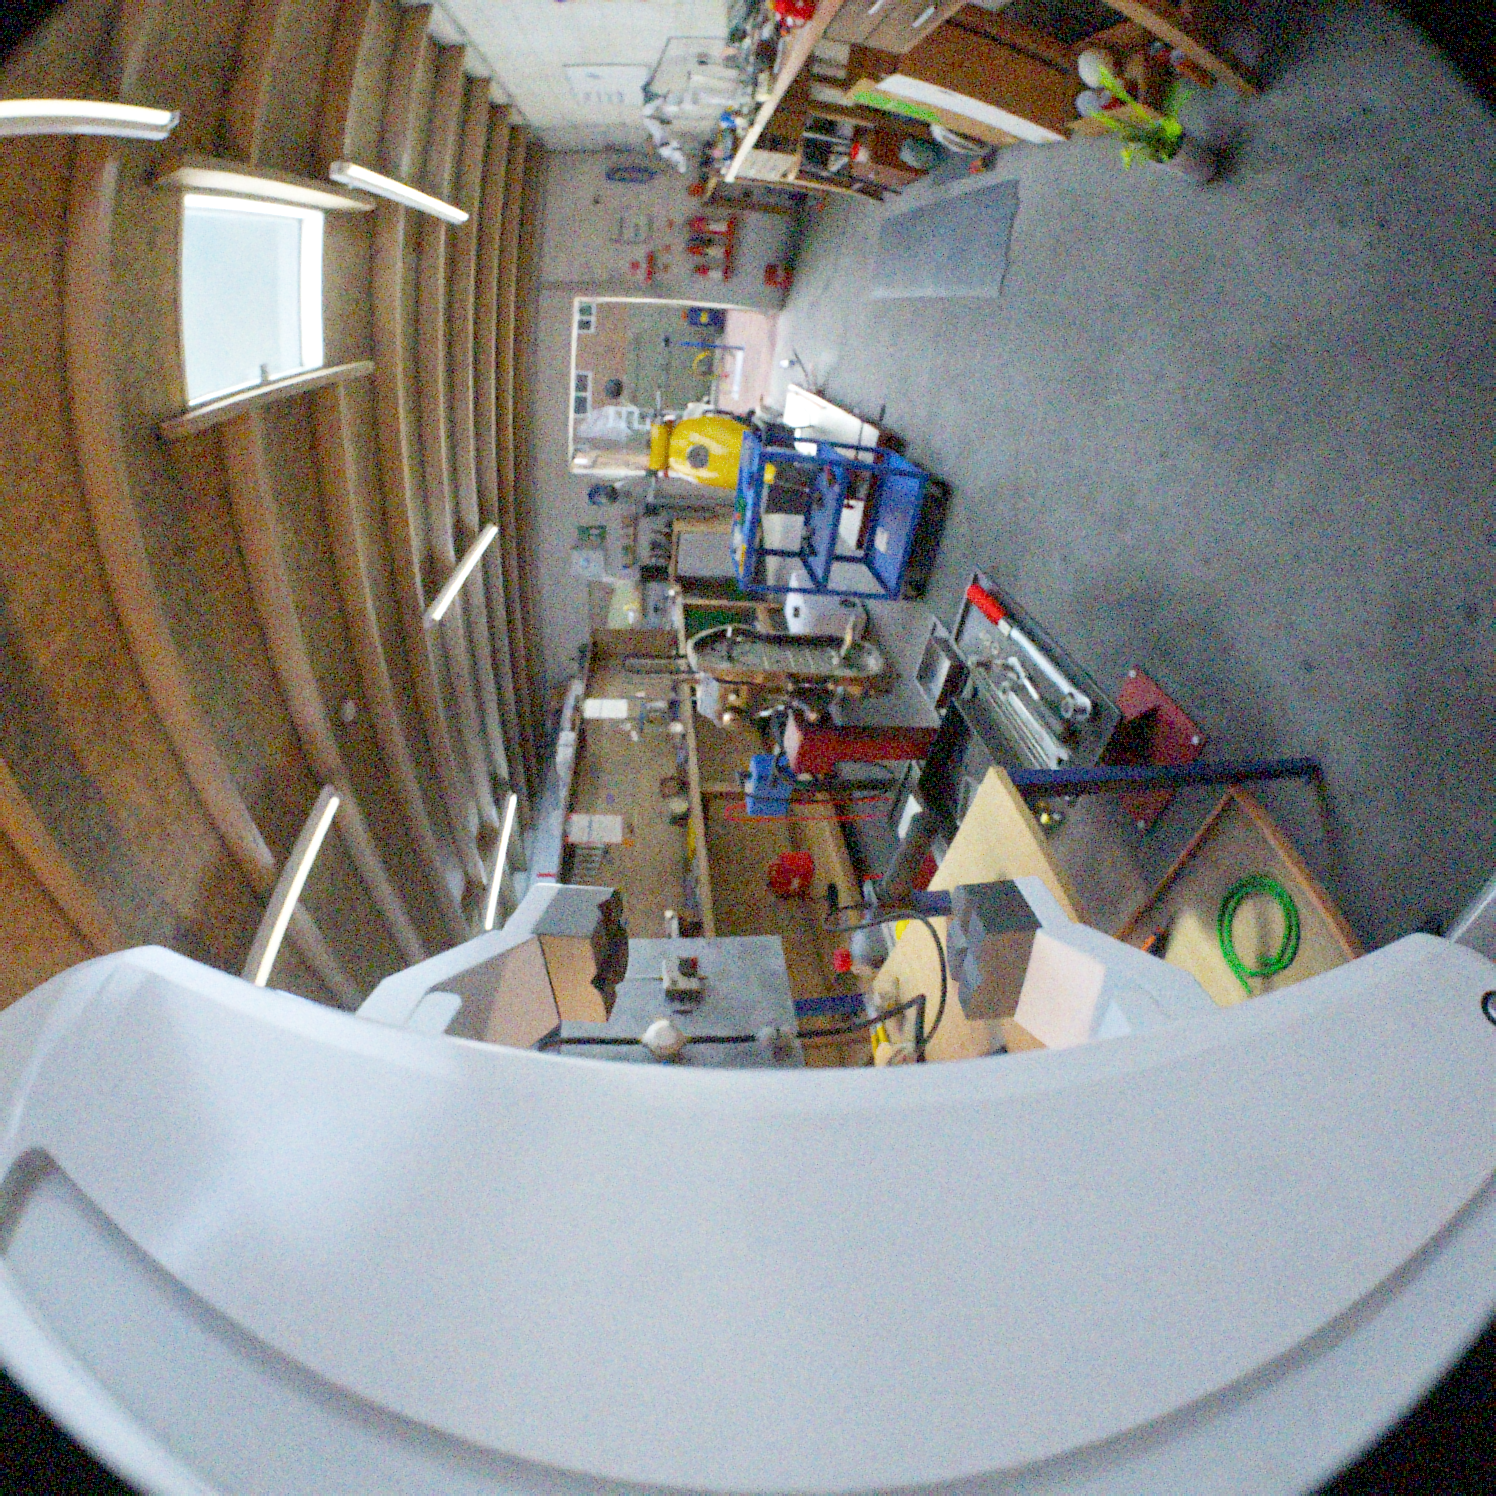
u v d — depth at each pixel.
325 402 1.758
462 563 3.624
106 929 0.763
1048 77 0.900
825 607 3.064
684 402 10.787
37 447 0.561
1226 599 0.961
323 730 1.951
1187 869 0.789
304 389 1.508
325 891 2.112
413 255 2.263
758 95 1.299
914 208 2.154
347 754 2.398
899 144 1.860
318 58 0.815
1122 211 0.987
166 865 1.136
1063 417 1.453
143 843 1.047
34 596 0.647
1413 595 0.509
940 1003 0.417
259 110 0.668
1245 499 0.875
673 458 2.958
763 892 3.365
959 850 0.681
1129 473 1.222
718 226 4.281
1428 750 0.488
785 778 1.136
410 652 3.135
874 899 0.649
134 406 0.849
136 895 0.989
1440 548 0.437
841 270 3.281
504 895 5.482
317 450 1.864
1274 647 0.840
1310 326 0.591
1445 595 0.441
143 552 0.914
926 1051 0.704
